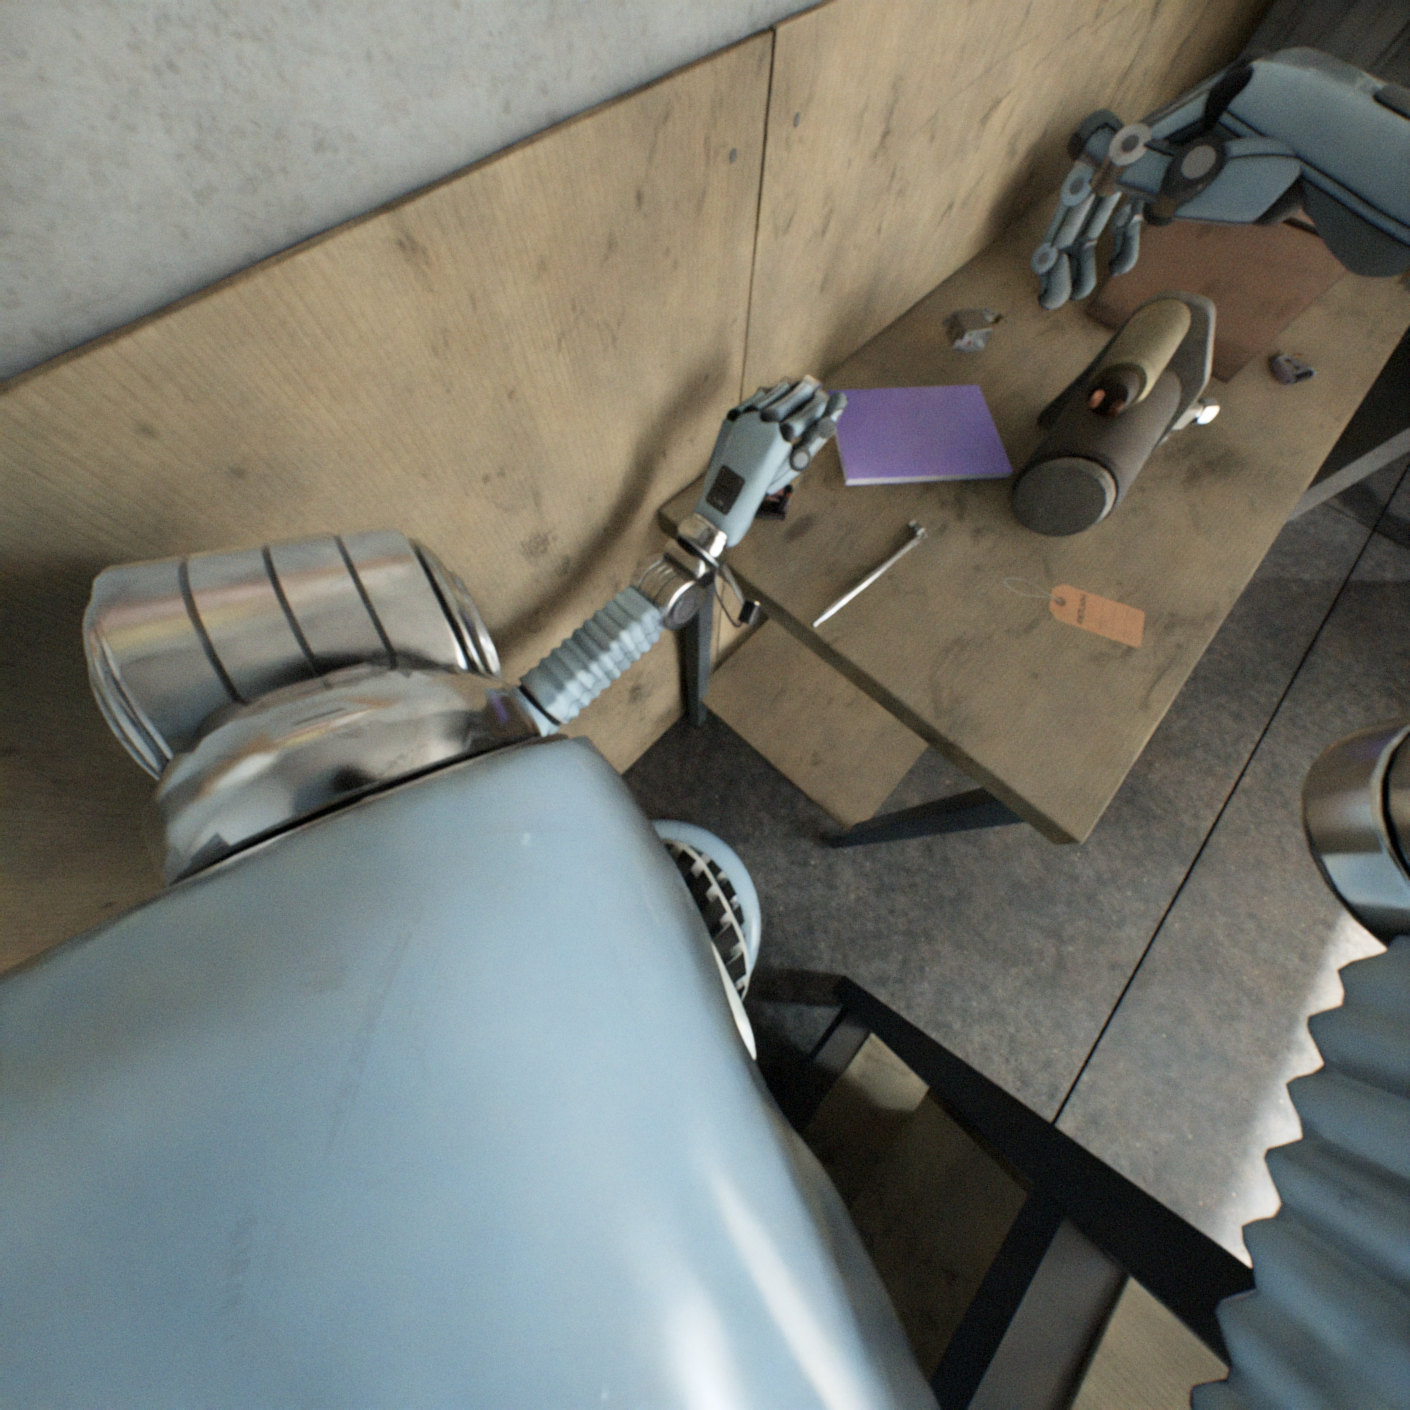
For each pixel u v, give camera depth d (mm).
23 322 190
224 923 69
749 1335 61
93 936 72
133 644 116
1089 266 314
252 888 73
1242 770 1397
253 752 106
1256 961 1214
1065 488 513
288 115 204
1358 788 143
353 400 282
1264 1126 1094
